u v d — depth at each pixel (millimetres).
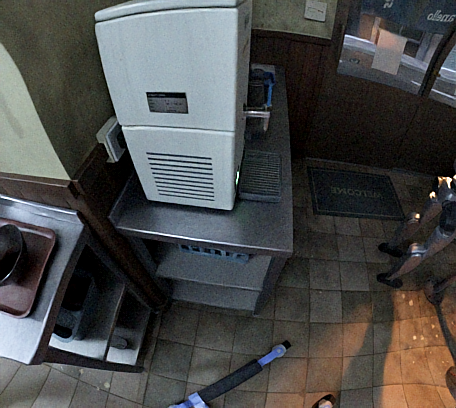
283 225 651
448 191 814
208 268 922
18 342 352
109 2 408
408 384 892
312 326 1178
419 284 1283
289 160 821
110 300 780
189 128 476
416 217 1153
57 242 528
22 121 332
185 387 967
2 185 491
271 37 1308
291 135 1881
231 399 933
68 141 422
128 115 459
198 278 895
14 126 343
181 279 896
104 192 586
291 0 1110
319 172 1929
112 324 725
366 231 1570
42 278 459
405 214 1665
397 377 922
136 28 318
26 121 332
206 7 300
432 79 1251
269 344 1124
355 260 1430
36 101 308
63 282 477
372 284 1319
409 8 1079
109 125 531
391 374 938
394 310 1194
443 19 1078
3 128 348
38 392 843
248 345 1122
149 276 950
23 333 365
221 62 358
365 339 1102
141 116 458
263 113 577
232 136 473
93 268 856
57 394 843
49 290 443
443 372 914
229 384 896
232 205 647
